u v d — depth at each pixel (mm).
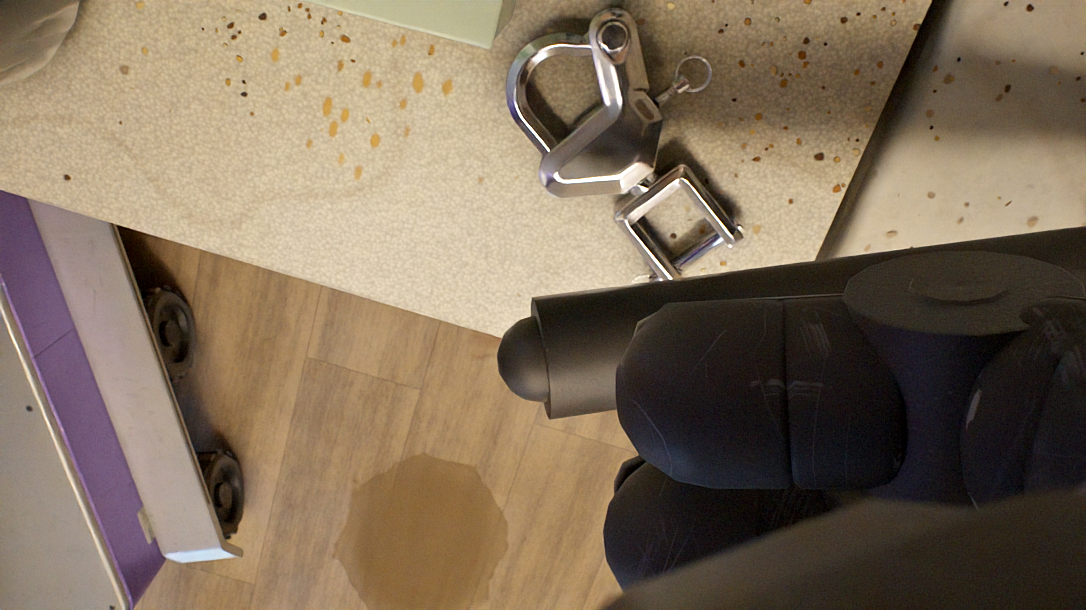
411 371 1364
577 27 287
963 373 94
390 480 1438
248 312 1341
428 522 1465
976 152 295
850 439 100
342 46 293
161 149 309
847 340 101
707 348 105
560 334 212
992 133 292
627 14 272
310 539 1493
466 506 1449
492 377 1360
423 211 313
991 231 304
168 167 312
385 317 1332
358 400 1388
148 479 1256
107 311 1161
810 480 106
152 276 1328
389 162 307
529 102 296
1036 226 303
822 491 123
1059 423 85
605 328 213
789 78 289
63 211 1112
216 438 1428
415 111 300
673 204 307
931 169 297
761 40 285
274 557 1511
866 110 291
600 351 211
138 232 1303
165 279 1329
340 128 303
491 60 292
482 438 1401
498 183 307
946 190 300
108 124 307
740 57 287
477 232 314
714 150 299
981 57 283
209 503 1274
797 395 101
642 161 289
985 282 101
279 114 302
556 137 300
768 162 300
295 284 1320
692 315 109
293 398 1393
